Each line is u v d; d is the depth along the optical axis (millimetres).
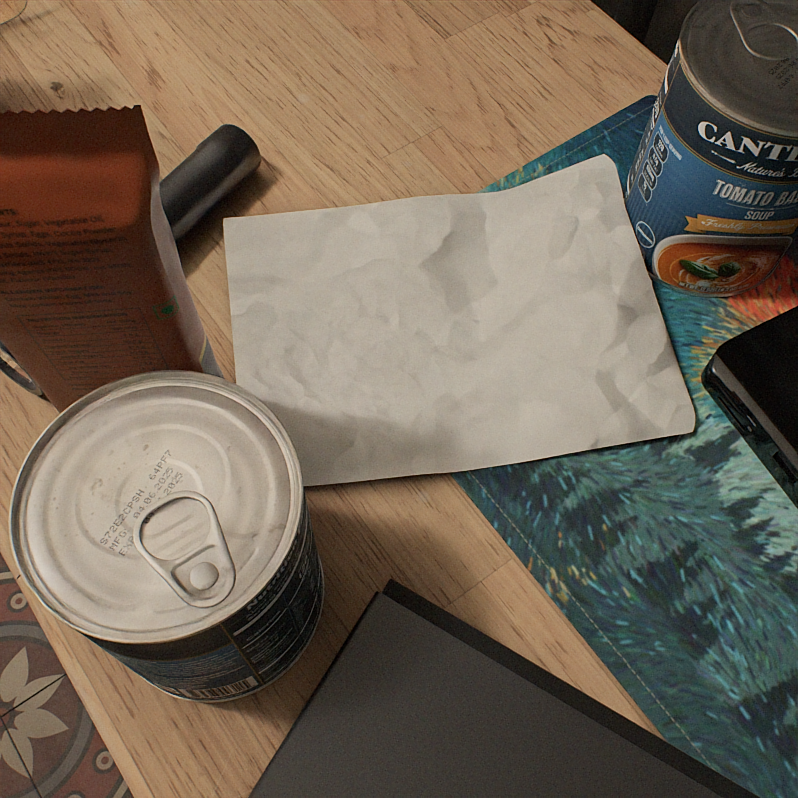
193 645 259
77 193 240
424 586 369
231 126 447
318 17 525
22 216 243
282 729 342
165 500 266
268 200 461
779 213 381
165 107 489
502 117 492
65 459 273
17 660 1122
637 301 414
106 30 516
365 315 424
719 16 370
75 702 1101
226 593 254
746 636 361
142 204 245
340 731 305
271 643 304
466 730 306
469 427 399
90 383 325
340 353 415
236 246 440
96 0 527
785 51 363
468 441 396
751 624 363
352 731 305
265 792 295
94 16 521
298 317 425
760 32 367
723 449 399
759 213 380
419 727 306
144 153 236
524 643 359
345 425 391
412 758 301
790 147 344
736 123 344
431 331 421
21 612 1150
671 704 348
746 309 435
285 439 278
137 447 276
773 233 394
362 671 314
